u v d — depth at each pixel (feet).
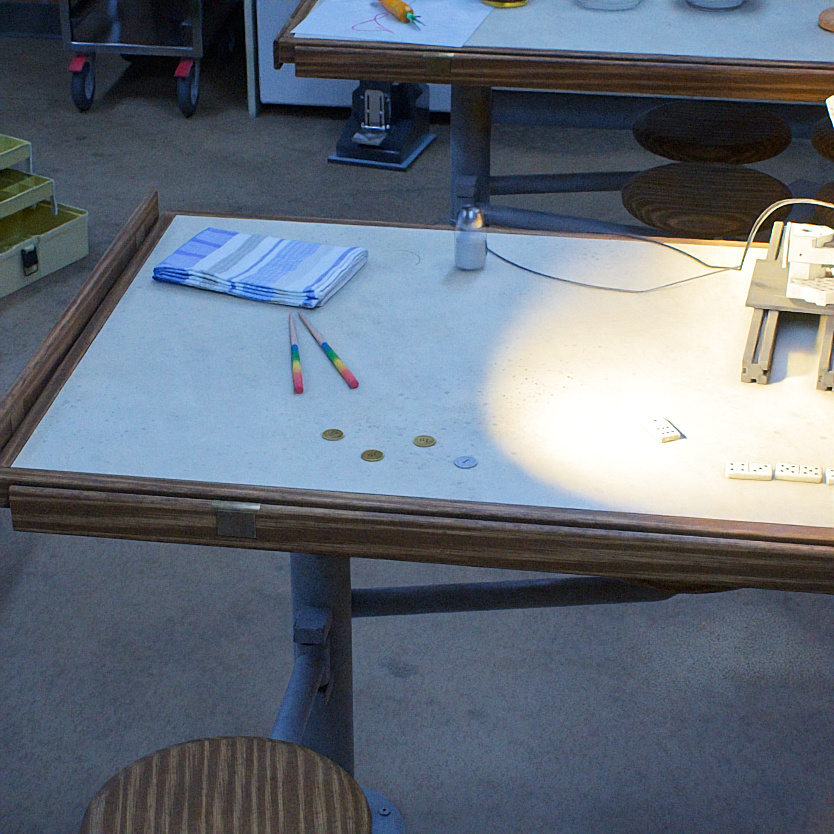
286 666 10.509
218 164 16.671
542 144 17.066
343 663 8.792
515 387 7.804
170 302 8.472
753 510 7.005
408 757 9.849
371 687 10.349
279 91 17.462
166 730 10.037
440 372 7.914
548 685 10.363
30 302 14.358
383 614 8.979
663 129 13.107
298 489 7.144
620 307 8.428
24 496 7.180
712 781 9.687
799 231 8.198
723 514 6.982
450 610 9.001
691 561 6.912
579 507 7.023
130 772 7.351
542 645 10.673
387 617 10.902
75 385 7.820
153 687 10.350
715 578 6.930
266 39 17.264
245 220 9.234
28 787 9.650
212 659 10.564
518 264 8.807
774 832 9.363
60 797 9.586
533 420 7.572
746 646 10.664
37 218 15.252
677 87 11.249
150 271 8.745
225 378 7.870
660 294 8.539
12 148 15.023
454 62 11.367
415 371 7.922
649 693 10.303
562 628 10.811
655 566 6.942
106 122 17.532
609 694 10.296
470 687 10.348
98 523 7.188
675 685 10.363
